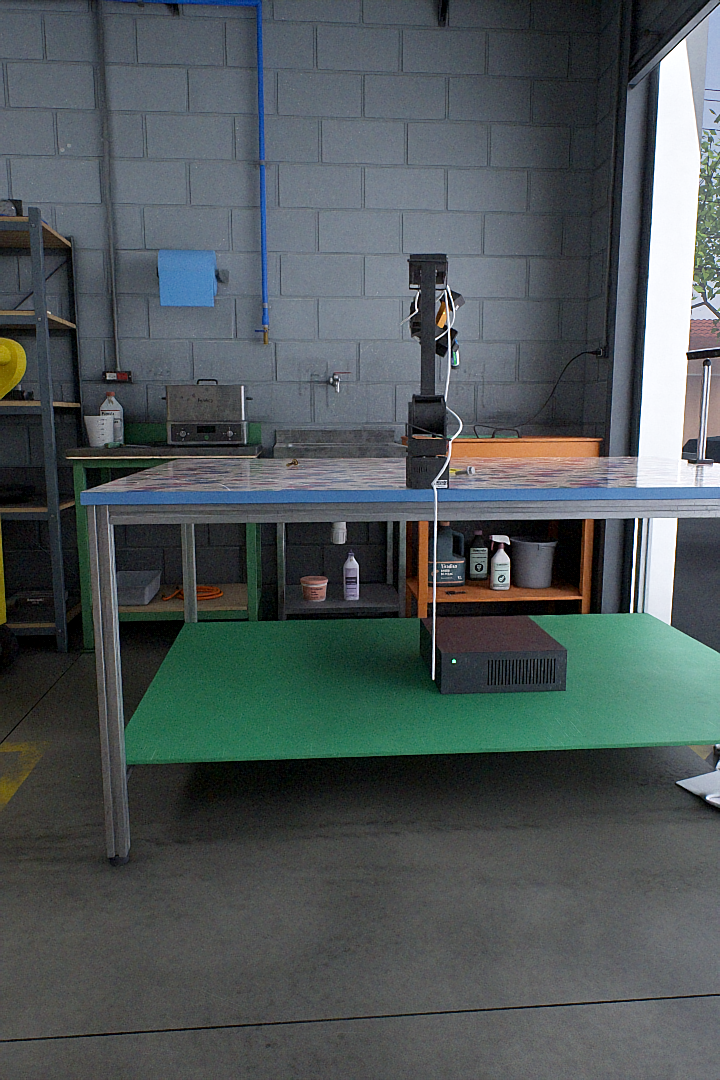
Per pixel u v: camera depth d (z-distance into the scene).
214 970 1.410
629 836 1.858
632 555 3.311
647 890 1.646
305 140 3.547
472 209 3.655
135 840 1.844
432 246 3.667
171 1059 1.214
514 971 1.406
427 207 3.637
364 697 2.135
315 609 3.384
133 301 3.597
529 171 3.653
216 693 2.168
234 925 1.535
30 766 2.236
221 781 2.143
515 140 3.622
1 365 2.825
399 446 3.295
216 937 1.499
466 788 2.100
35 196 3.491
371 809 1.988
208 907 1.591
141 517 1.620
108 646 1.658
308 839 1.847
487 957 1.442
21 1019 1.296
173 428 3.295
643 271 3.156
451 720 1.972
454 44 3.534
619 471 2.176
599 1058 1.215
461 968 1.414
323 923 1.540
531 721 1.964
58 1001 1.335
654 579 3.335
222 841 1.839
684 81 3.019
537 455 3.298
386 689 2.197
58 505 3.238
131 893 1.638
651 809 1.986
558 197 3.680
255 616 3.359
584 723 1.951
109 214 3.499
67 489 3.706
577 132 3.639
